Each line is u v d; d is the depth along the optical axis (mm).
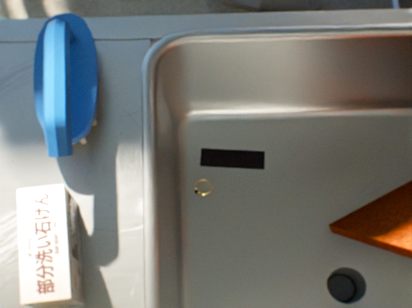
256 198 723
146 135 569
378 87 722
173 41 608
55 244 467
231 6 1520
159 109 607
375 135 755
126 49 604
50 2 1512
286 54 644
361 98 747
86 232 536
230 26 617
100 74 593
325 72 683
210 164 735
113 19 617
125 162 560
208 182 728
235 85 701
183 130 750
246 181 730
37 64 560
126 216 542
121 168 558
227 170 734
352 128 758
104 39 609
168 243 606
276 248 701
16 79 589
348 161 742
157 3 1518
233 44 621
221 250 698
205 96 723
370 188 731
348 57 655
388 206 673
